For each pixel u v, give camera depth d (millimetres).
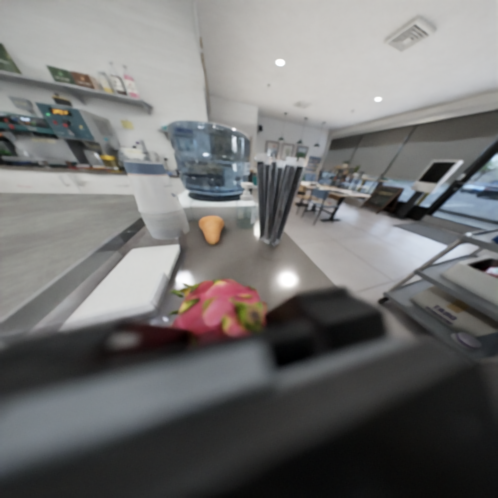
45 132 1163
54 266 229
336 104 3045
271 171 234
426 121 2833
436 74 1912
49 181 1181
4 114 1051
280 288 238
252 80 2462
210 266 272
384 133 3621
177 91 1463
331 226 2389
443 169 2557
